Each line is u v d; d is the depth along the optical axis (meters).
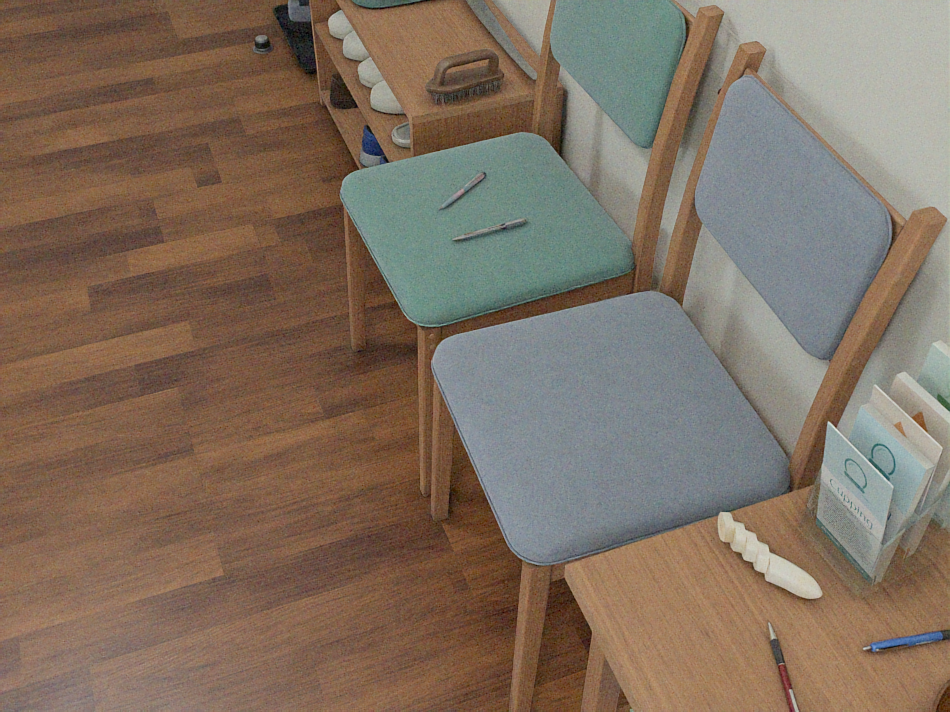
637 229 1.776
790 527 1.306
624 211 2.064
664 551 1.281
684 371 1.584
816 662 1.177
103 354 2.263
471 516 1.961
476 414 1.534
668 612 1.222
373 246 1.831
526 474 1.448
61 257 2.492
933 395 1.166
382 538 1.927
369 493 1.999
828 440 1.167
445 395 1.602
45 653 1.764
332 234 2.552
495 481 1.455
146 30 3.264
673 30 1.567
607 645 1.192
